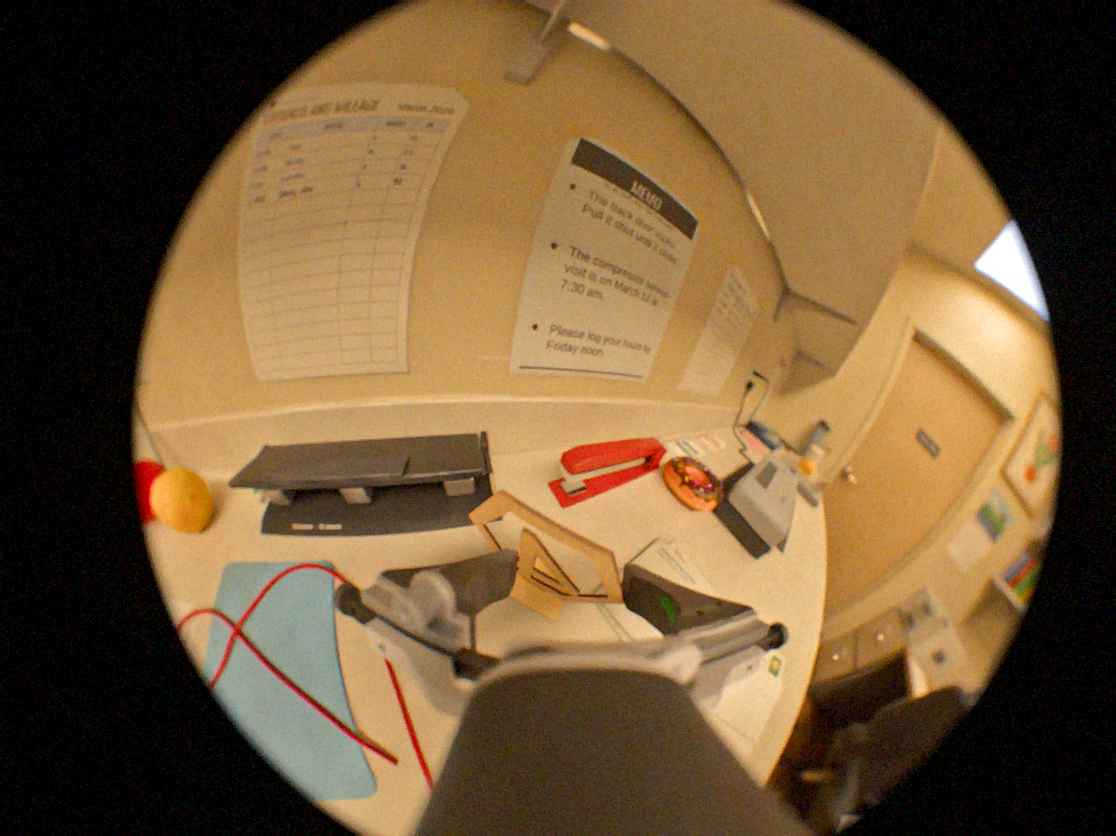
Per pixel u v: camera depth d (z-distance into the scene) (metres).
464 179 0.072
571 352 0.236
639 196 0.141
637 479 0.297
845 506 0.693
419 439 0.147
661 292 0.240
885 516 0.424
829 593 0.626
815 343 0.566
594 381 0.282
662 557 0.192
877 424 0.531
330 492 0.092
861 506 0.591
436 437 0.158
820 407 0.831
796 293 0.363
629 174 0.119
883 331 0.385
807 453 0.633
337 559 0.067
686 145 0.097
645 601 0.093
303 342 0.058
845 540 0.644
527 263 0.152
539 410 0.242
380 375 0.132
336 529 0.078
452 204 0.084
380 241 0.068
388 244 0.074
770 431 0.974
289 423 0.063
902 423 0.372
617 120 0.066
